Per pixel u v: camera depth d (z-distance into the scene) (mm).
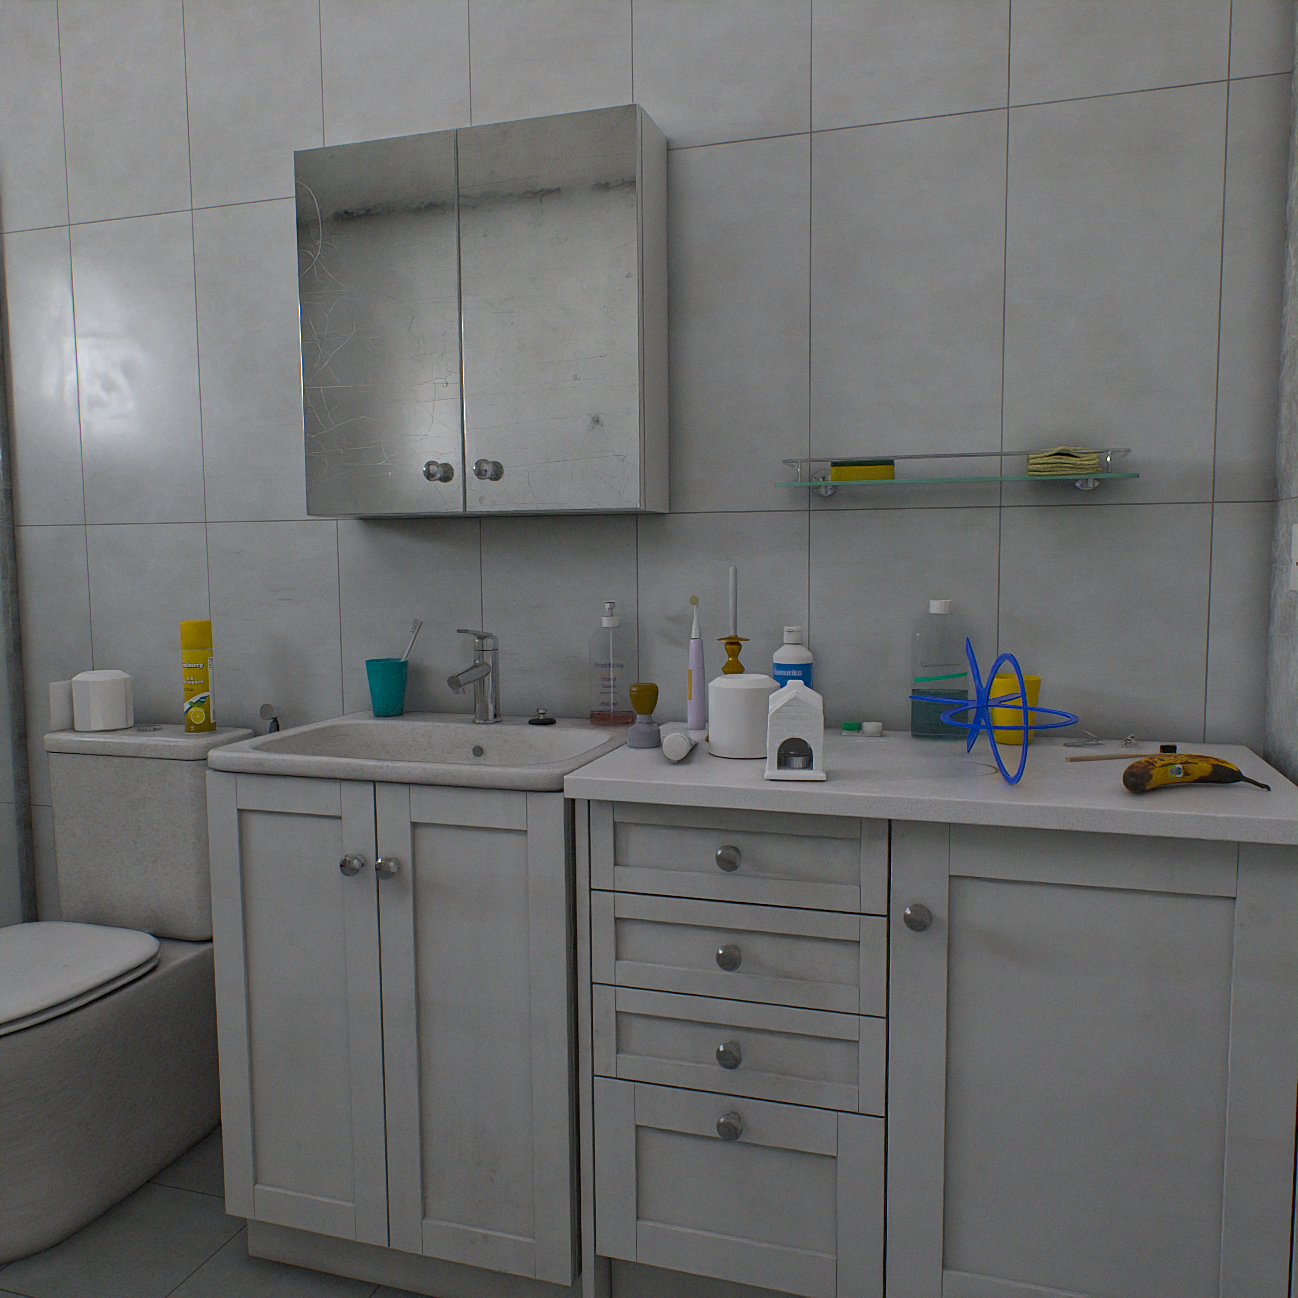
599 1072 1480
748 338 1774
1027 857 1286
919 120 1666
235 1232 1804
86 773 2038
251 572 2104
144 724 2158
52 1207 1761
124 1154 1890
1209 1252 1270
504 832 1492
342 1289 1662
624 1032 1473
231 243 2054
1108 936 1274
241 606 2118
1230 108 1539
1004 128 1630
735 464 1799
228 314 2069
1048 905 1291
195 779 1968
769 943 1400
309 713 2092
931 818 1276
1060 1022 1298
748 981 1405
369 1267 1675
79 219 2154
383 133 1939
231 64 2020
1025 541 1672
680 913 1425
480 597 1961
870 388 1722
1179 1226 1278
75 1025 1711
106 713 2070
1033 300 1639
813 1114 1394
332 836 1577
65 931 1935
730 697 1514
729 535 1812
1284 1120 1226
